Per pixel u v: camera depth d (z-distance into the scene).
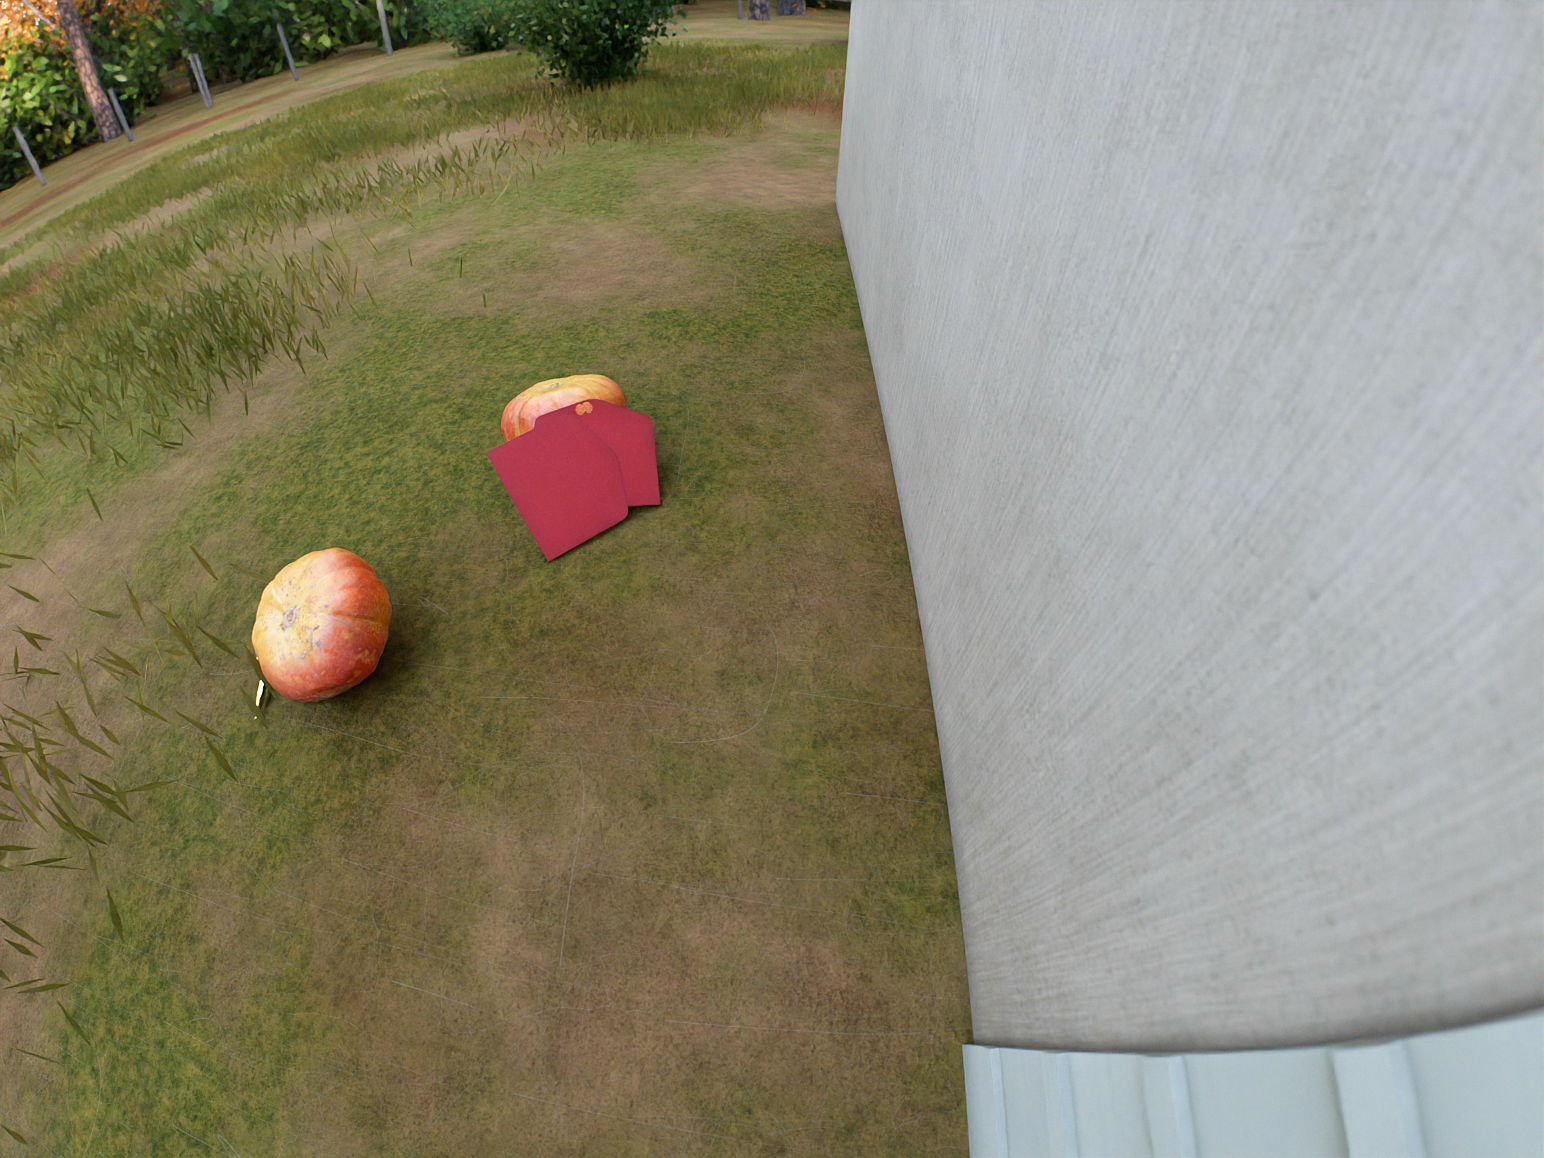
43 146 9.647
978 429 0.522
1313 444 0.170
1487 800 0.103
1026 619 0.420
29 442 0.939
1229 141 0.187
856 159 1.227
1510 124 0.078
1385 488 0.142
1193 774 0.232
